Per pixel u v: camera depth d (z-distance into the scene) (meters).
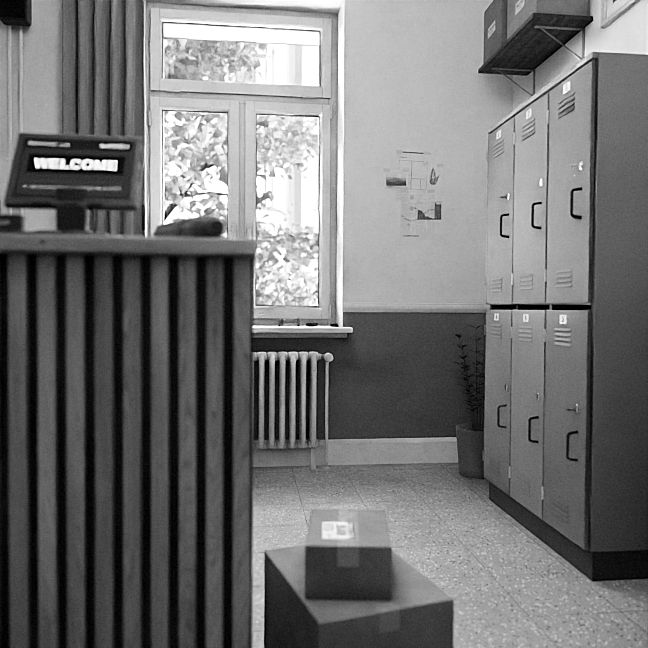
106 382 1.216
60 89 3.622
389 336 3.881
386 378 3.885
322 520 1.573
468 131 3.908
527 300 2.673
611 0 2.848
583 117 2.231
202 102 3.929
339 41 3.988
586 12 3.024
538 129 2.577
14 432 1.199
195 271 1.231
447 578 2.239
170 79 3.910
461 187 3.911
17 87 3.595
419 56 3.861
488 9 3.587
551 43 3.269
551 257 2.463
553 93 2.451
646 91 2.201
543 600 2.074
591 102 2.183
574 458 2.263
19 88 3.551
